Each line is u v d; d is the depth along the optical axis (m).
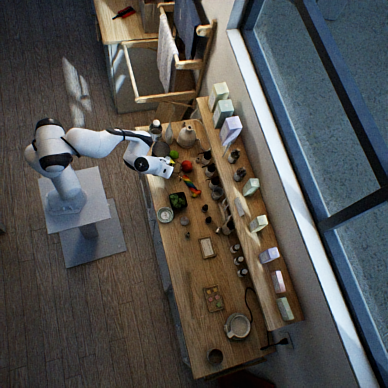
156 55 2.523
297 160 1.406
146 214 2.785
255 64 1.571
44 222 2.630
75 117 2.992
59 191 1.604
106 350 2.392
